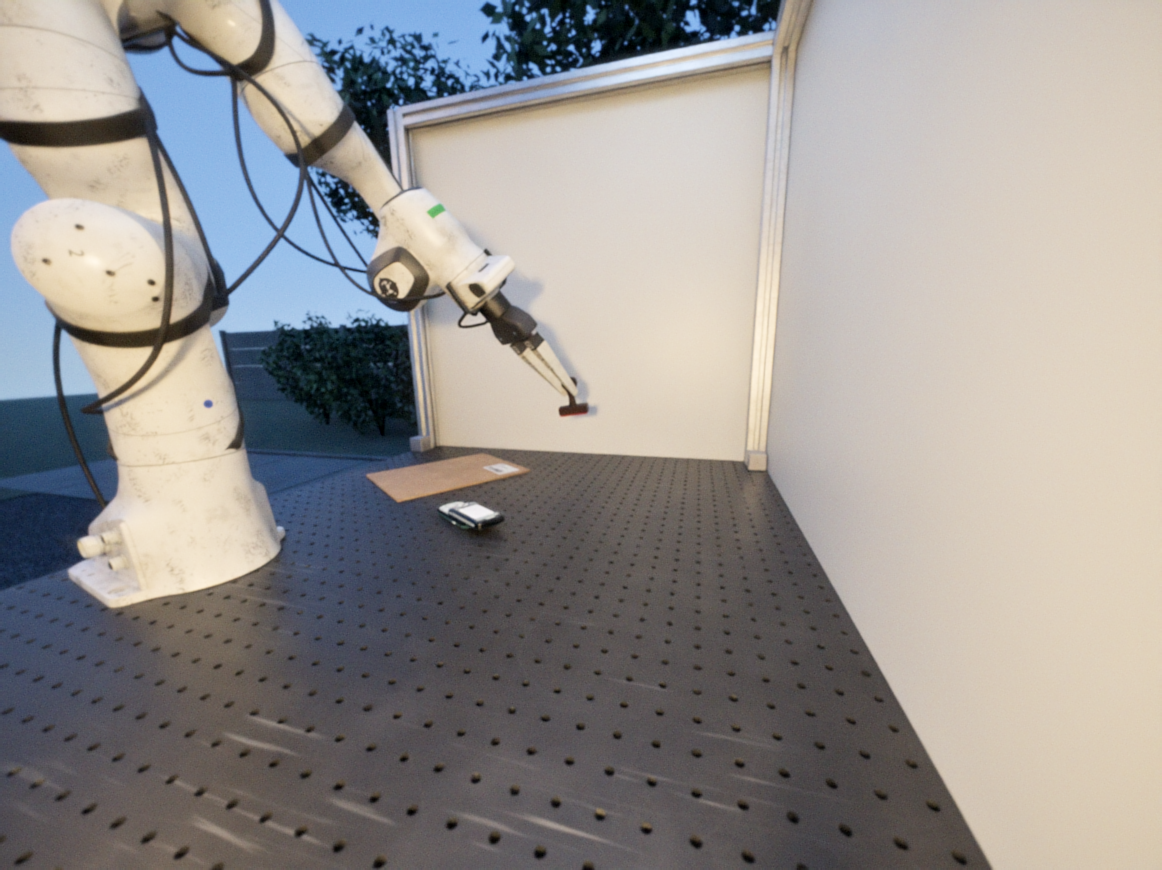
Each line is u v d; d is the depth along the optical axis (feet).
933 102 0.909
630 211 2.964
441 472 2.883
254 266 1.521
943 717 0.782
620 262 3.056
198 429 1.441
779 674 1.043
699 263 2.914
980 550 0.705
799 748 0.845
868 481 1.180
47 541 7.996
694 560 1.630
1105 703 0.477
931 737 0.816
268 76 1.555
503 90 2.899
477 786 0.780
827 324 1.628
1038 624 0.578
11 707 0.959
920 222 0.950
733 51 2.518
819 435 1.672
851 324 1.367
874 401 1.164
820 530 1.602
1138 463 0.455
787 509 2.142
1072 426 0.540
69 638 1.205
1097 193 0.515
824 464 1.591
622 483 2.618
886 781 0.774
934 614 0.830
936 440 0.853
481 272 1.952
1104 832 0.467
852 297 1.368
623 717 0.927
